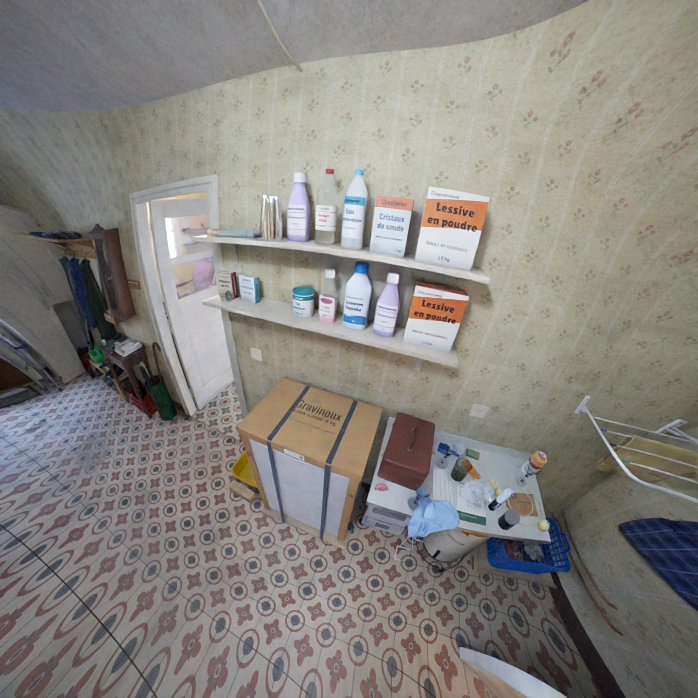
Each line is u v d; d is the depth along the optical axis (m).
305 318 1.027
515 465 1.125
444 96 0.576
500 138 0.591
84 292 1.799
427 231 0.711
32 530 1.107
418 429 1.125
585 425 0.952
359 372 1.245
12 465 1.382
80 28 0.620
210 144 0.879
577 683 0.889
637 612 0.813
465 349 1.000
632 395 0.796
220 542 1.311
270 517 1.524
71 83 0.823
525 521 0.847
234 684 0.776
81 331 2.560
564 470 1.119
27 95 0.984
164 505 1.420
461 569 1.286
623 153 0.497
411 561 1.354
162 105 0.827
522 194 0.658
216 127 0.829
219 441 2.040
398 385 1.206
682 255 0.552
